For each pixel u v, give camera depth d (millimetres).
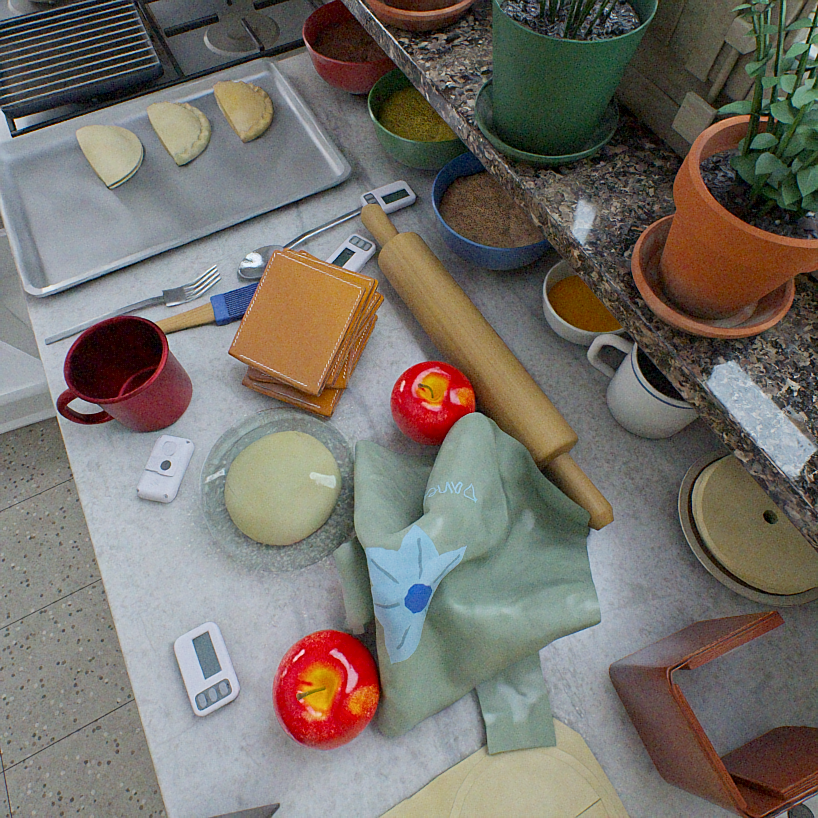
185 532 475
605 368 513
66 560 1347
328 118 715
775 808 301
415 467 491
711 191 325
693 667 332
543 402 469
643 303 402
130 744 1173
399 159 633
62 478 1442
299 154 683
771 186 298
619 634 435
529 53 384
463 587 407
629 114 495
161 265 608
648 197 449
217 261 610
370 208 587
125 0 838
